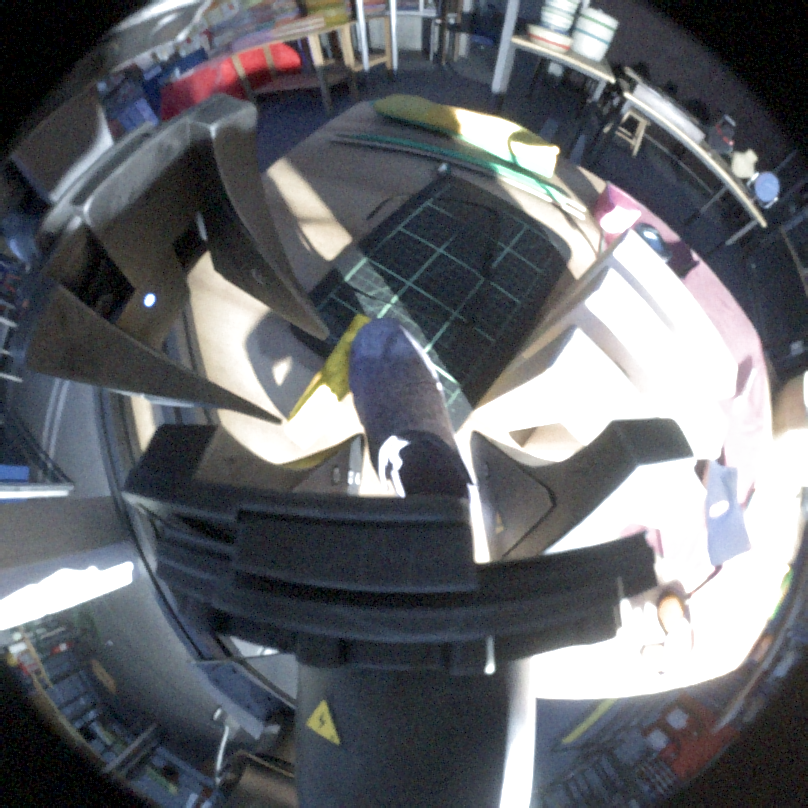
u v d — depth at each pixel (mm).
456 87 1364
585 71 458
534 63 1669
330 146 284
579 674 185
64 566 94
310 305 125
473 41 1836
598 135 1026
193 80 750
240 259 103
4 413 1081
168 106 981
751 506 196
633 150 1284
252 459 53
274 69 980
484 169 260
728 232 1186
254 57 776
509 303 240
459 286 243
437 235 252
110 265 57
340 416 231
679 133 408
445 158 264
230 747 679
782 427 179
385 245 251
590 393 100
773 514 185
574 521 50
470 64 1521
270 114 1350
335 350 218
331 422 231
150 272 72
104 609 835
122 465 190
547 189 251
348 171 273
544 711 755
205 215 80
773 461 202
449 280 244
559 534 56
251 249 93
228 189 65
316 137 290
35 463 982
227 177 61
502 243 250
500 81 733
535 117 1287
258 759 73
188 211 72
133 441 219
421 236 252
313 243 256
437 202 259
